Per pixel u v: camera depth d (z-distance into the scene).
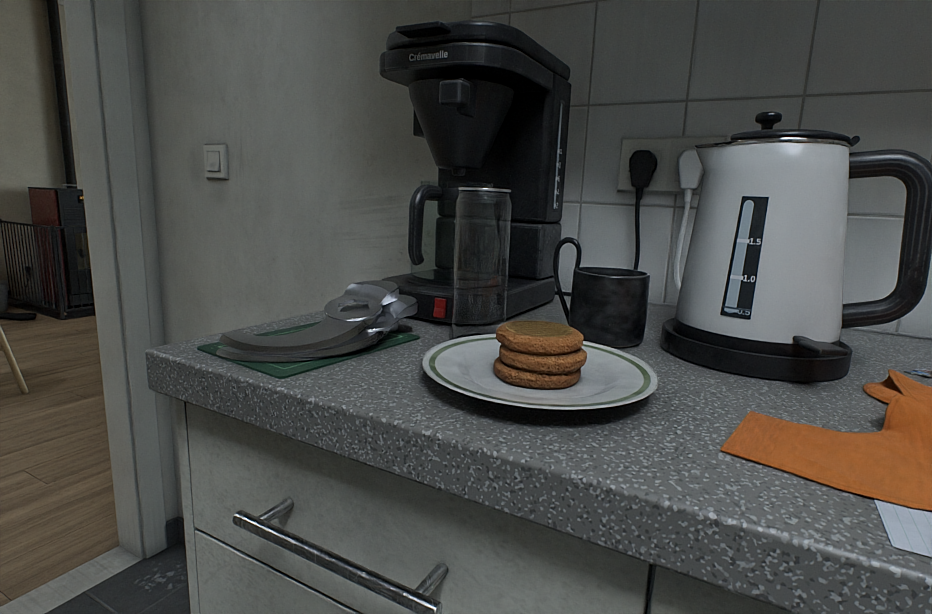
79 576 1.484
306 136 1.157
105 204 1.366
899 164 0.476
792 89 0.717
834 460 0.327
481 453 0.329
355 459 0.384
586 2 0.828
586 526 0.302
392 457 0.366
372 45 1.039
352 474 0.423
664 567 0.284
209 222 1.360
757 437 0.356
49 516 1.745
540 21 0.867
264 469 0.476
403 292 0.656
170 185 1.414
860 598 0.241
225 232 1.336
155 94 1.385
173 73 1.338
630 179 0.827
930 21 0.641
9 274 4.637
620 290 0.554
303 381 0.429
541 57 0.659
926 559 0.239
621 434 0.356
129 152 1.377
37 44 4.601
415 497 0.394
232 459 0.496
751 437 0.355
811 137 0.474
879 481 0.302
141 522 1.548
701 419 0.388
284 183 1.211
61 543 1.617
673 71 0.784
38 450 2.168
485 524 0.367
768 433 0.363
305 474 0.450
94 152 1.354
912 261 0.483
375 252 1.115
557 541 0.342
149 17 1.349
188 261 1.427
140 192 1.425
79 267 4.795
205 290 1.411
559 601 0.348
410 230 0.619
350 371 0.458
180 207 1.408
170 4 1.304
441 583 0.395
